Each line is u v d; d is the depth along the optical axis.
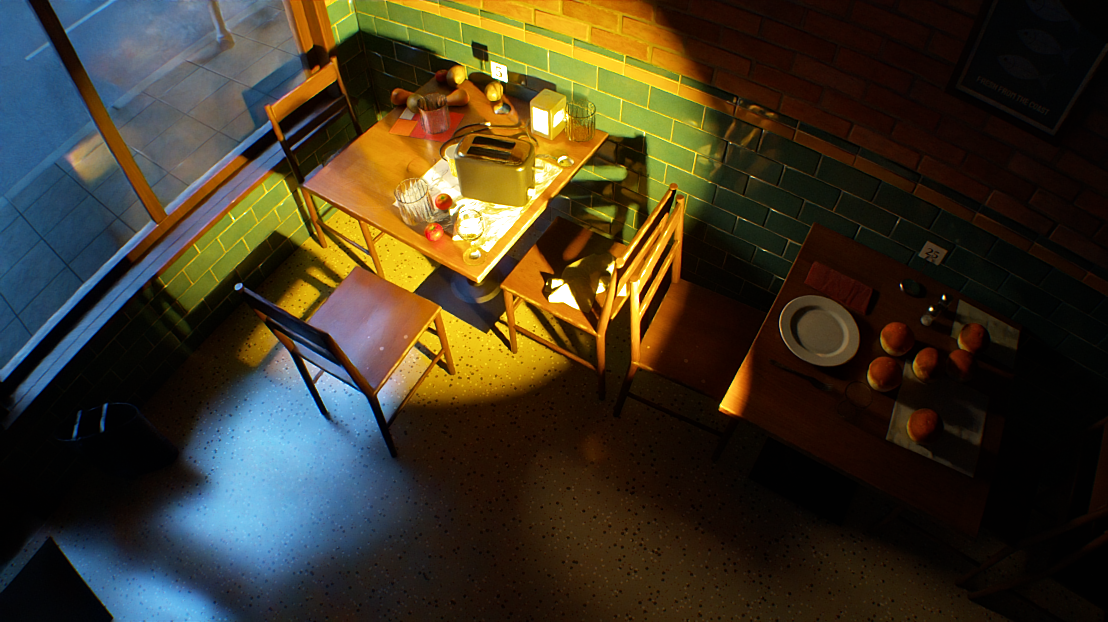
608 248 2.404
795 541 2.191
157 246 2.337
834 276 1.940
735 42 1.789
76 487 2.292
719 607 2.067
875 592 2.058
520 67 2.358
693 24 1.826
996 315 1.852
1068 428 1.972
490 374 2.624
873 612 2.016
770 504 2.279
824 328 1.826
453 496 2.324
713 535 2.220
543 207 2.146
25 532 2.155
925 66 1.492
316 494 2.323
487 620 2.060
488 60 2.423
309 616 2.051
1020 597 1.804
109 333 2.223
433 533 2.241
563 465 2.392
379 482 2.355
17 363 1.951
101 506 2.251
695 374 2.088
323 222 3.115
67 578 2.056
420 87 2.781
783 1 1.608
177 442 2.436
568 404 2.541
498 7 2.198
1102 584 1.579
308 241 3.064
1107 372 1.716
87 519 2.213
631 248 1.899
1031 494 1.777
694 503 2.293
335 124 2.874
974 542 2.131
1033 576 1.681
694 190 2.318
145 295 2.321
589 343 2.704
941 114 1.559
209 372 2.634
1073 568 1.618
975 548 2.116
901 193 1.811
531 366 2.644
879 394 1.705
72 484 2.282
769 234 2.258
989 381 1.713
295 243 3.002
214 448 2.425
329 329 2.210
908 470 1.569
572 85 2.286
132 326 2.318
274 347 2.709
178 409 2.526
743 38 1.764
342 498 2.315
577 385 2.590
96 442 2.062
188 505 2.277
